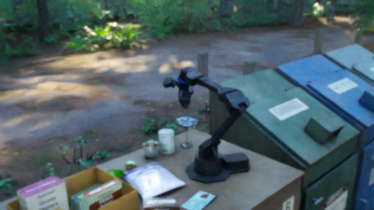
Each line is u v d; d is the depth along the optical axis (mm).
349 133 2165
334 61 3053
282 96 2287
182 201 1490
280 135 1960
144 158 1851
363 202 2553
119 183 1332
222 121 2188
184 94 1814
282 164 1774
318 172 1972
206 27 13312
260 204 1495
